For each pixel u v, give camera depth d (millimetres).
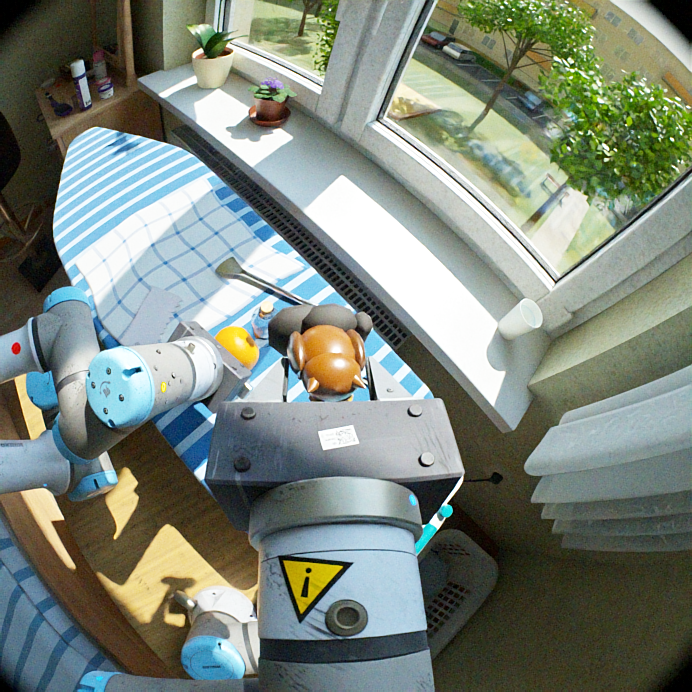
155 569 475
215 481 117
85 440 245
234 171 826
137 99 823
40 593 500
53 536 789
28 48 481
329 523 105
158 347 274
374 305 776
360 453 129
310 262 767
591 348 493
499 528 1166
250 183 820
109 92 728
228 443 129
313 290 562
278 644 78
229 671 289
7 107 650
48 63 657
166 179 576
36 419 496
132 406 217
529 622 772
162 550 493
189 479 553
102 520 478
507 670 635
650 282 420
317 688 63
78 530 454
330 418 142
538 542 991
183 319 495
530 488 840
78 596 658
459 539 1098
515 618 841
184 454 433
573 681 413
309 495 110
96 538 461
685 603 313
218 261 540
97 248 495
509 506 996
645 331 358
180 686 103
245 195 795
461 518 1356
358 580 90
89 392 219
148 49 724
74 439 243
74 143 562
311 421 140
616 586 599
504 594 1004
